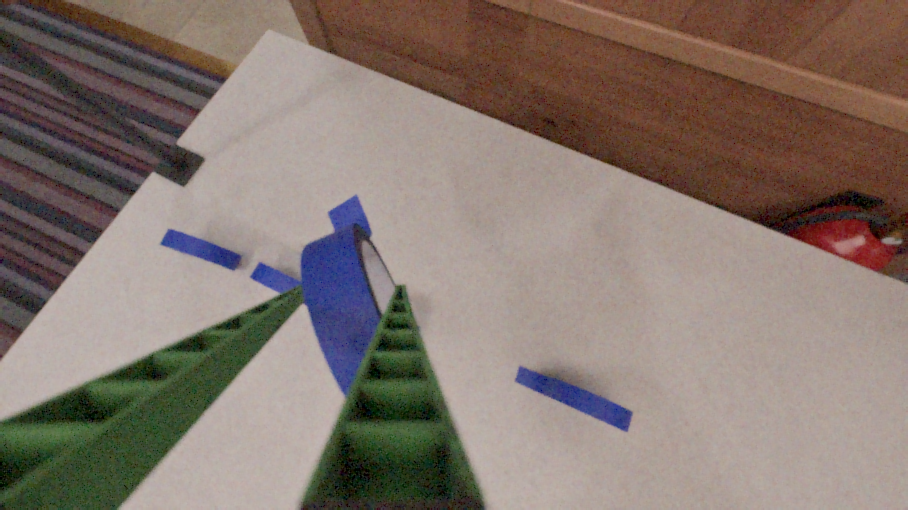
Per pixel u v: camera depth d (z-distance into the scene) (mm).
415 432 63
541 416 486
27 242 1337
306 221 578
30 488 51
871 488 453
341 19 879
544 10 636
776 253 546
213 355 92
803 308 521
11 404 505
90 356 523
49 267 1306
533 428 482
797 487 455
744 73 589
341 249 149
